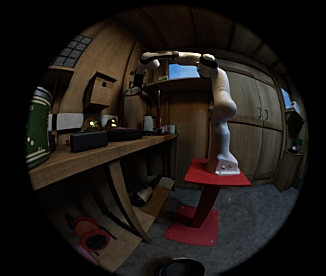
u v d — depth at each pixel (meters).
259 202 0.445
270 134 0.601
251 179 0.802
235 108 0.253
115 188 0.205
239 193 0.824
